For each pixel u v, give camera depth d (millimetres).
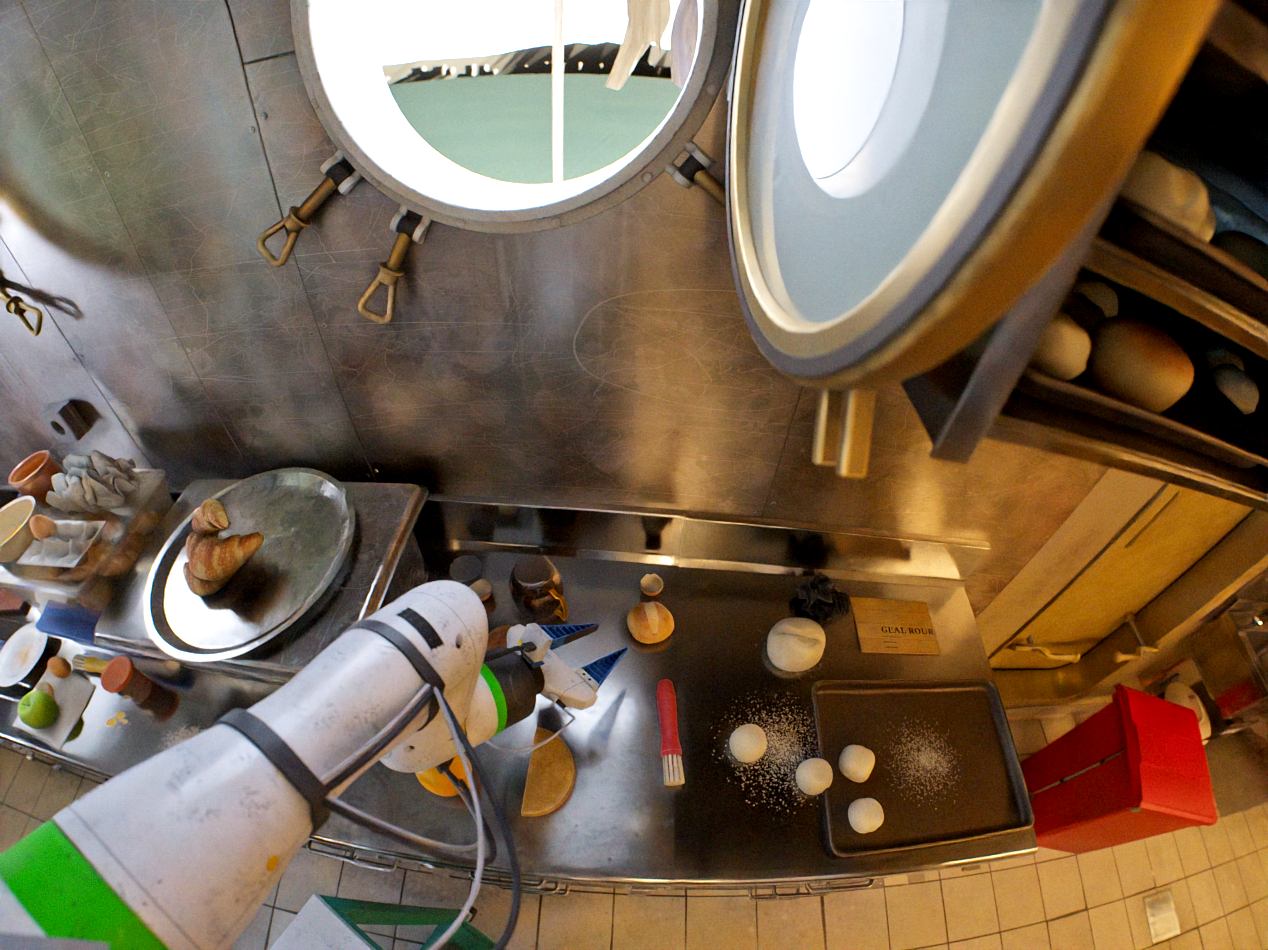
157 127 344
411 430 779
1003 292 136
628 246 554
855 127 193
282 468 778
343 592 662
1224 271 161
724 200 484
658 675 865
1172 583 1292
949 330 160
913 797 765
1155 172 157
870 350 194
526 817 698
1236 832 1524
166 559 640
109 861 145
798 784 761
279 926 1142
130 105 314
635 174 463
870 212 196
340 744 299
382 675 345
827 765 754
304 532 717
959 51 116
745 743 765
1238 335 170
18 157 309
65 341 538
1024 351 198
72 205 380
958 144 131
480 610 462
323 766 281
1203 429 300
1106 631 1536
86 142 329
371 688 334
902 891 1432
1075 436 243
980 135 120
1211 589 1138
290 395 702
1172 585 1293
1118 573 1254
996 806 759
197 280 517
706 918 1358
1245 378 320
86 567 659
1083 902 1388
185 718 688
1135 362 250
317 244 513
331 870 1284
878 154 180
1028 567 1048
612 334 654
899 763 801
